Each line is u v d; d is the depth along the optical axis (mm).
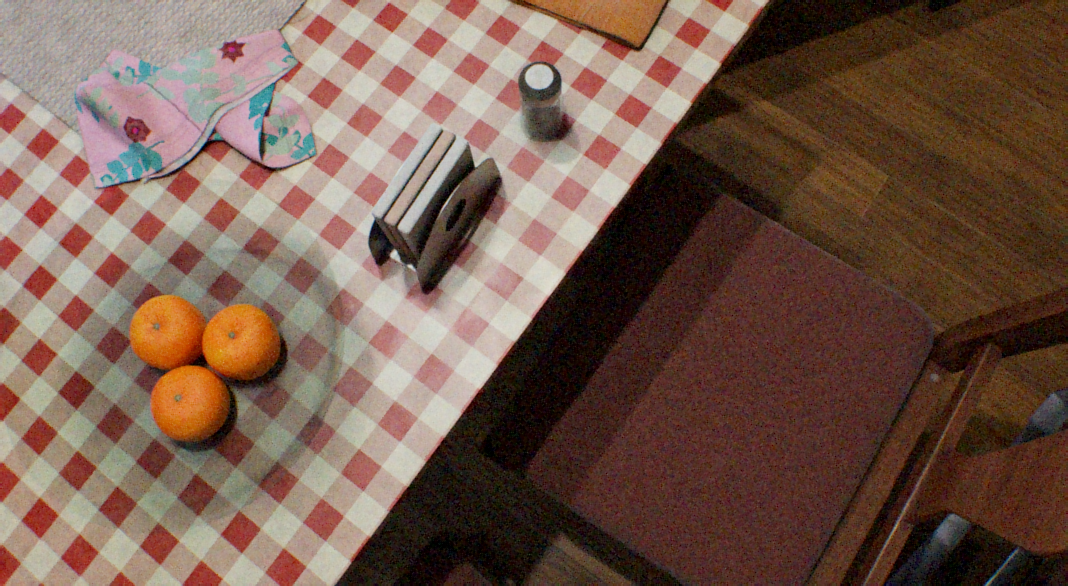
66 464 704
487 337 715
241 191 764
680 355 998
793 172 1547
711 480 958
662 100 766
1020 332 829
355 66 792
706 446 968
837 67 1600
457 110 774
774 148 1561
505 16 798
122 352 728
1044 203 1507
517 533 1400
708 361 994
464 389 704
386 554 1401
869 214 1518
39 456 707
